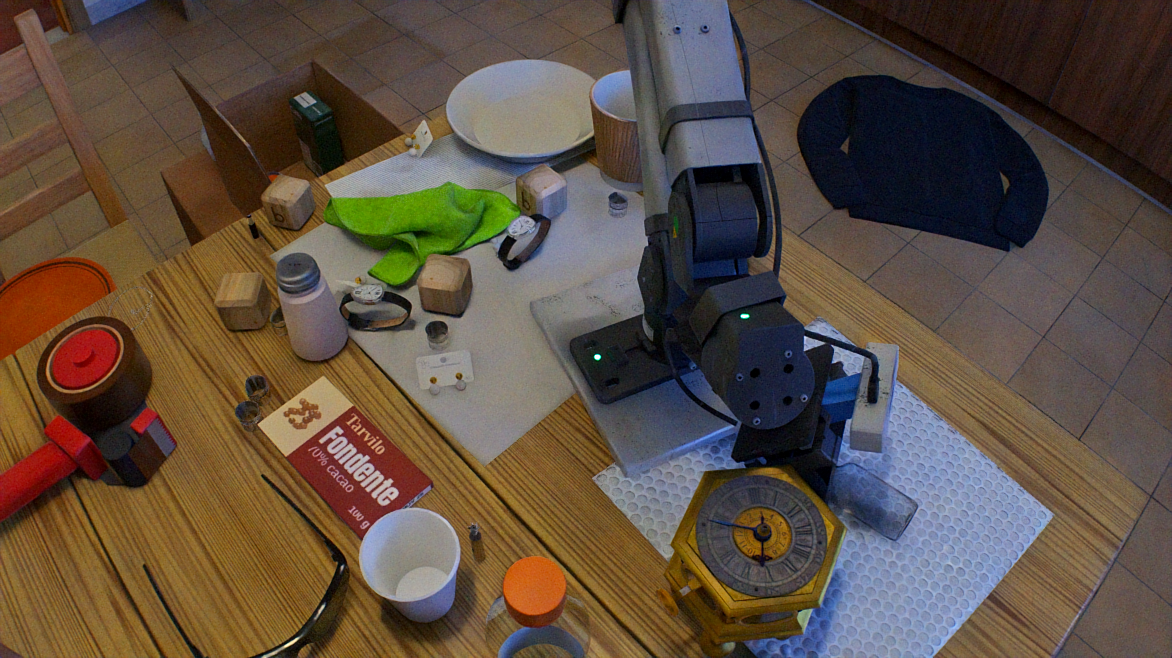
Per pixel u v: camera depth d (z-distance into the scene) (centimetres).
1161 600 137.5
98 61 248.2
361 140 137.1
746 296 54.7
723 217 56.1
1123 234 204.0
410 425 74.1
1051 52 210.3
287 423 72.6
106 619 60.7
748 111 58.0
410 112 227.2
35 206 120.1
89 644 59.2
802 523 57.3
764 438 62.3
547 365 78.8
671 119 57.8
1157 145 198.7
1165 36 181.4
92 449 65.3
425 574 64.7
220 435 72.7
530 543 67.1
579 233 90.5
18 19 103.0
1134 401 168.2
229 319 78.8
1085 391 169.9
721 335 54.5
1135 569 142.1
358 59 244.9
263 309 79.9
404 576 64.5
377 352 79.3
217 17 263.8
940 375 79.1
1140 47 188.6
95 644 59.2
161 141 219.2
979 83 240.8
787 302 84.8
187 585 63.2
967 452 73.0
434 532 61.2
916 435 74.2
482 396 76.3
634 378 74.6
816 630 62.2
